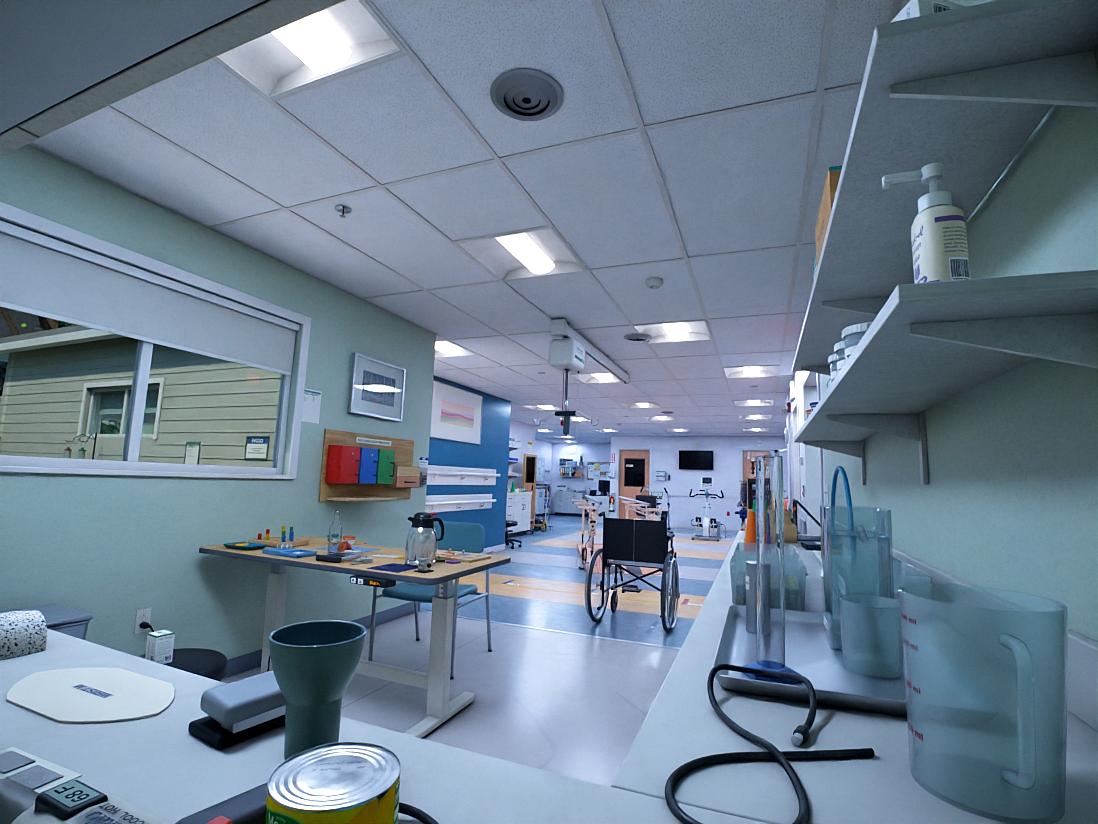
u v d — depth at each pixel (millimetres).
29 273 2112
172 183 2390
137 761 474
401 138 2041
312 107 1870
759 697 689
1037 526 766
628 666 3337
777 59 1587
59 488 2178
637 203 2475
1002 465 882
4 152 450
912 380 922
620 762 2167
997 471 902
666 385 7074
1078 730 587
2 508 1995
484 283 3563
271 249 3111
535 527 11989
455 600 3084
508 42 1565
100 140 2064
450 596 2522
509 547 8999
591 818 427
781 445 13362
